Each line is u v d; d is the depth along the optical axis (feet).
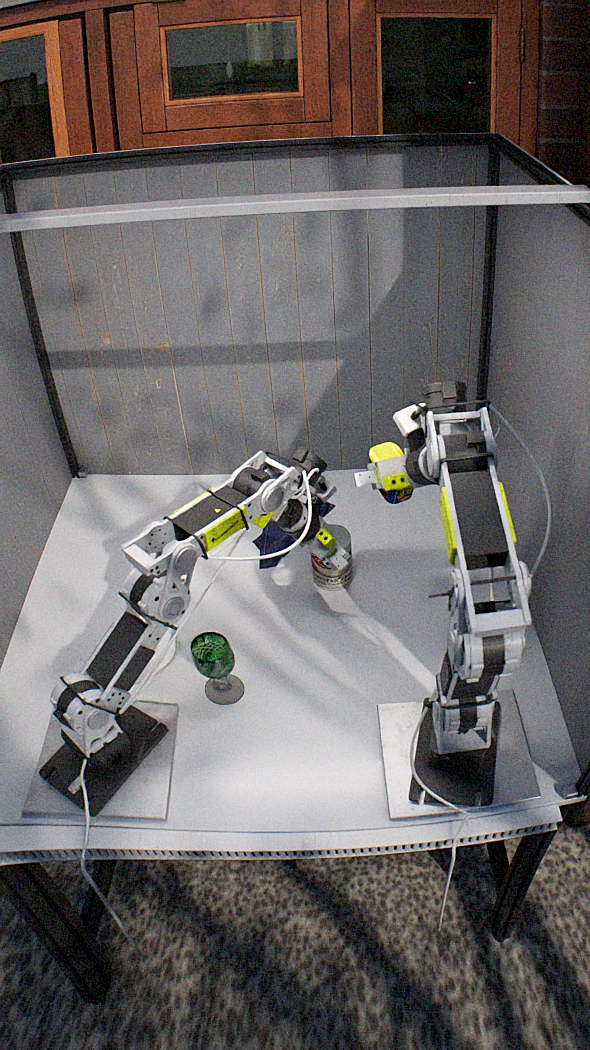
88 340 4.589
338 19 4.293
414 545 4.380
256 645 3.573
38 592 3.802
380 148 4.210
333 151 4.196
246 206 2.642
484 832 2.366
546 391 3.500
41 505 4.304
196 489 4.944
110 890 3.967
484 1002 3.446
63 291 4.427
